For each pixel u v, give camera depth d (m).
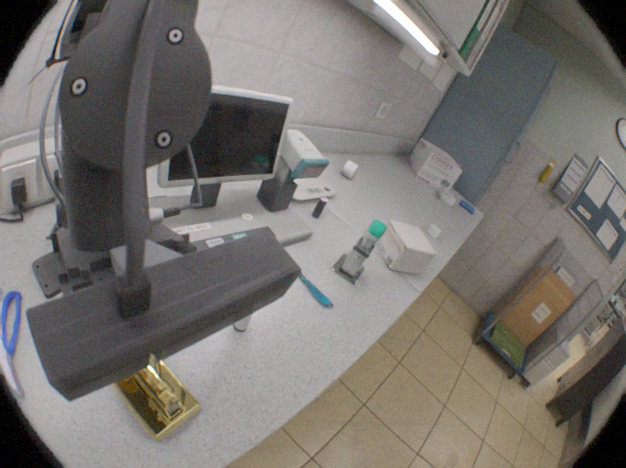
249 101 0.417
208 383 0.310
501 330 2.044
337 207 0.798
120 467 0.171
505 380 1.849
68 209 0.124
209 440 0.254
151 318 0.088
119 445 0.194
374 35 0.847
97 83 0.063
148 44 0.060
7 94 0.207
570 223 1.771
